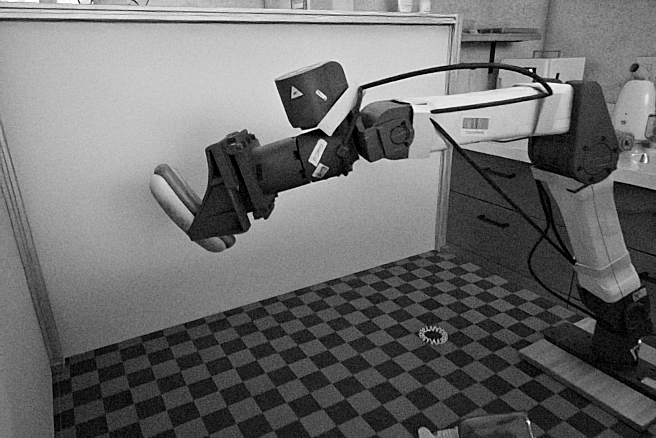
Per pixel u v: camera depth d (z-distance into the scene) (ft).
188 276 2.847
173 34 2.406
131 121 2.426
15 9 2.012
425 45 3.246
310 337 2.752
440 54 3.337
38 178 2.287
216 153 1.571
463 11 5.197
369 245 3.530
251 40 2.619
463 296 3.170
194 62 2.499
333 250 3.366
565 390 2.288
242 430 2.087
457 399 2.244
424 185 3.639
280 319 2.944
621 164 3.822
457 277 3.434
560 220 4.331
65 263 2.466
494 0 5.386
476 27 5.365
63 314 2.537
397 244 3.679
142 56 2.362
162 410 2.214
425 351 2.603
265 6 12.751
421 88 3.340
